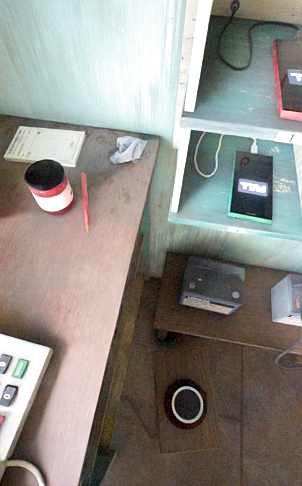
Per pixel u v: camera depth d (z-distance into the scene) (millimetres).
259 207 430
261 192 445
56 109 583
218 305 891
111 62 477
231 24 368
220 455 1041
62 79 520
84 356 370
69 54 477
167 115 550
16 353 343
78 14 421
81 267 435
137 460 1027
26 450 318
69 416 336
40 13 429
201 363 960
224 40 346
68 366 363
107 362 372
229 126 269
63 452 318
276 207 442
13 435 308
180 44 434
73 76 511
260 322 956
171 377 935
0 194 503
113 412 1015
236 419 1101
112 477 1000
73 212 487
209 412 888
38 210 487
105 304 406
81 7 412
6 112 612
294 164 492
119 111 561
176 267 1052
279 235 421
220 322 952
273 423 1096
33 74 521
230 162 490
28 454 316
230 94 289
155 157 564
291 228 423
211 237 940
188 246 1025
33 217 480
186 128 279
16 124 600
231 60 323
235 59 324
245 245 948
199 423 854
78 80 516
